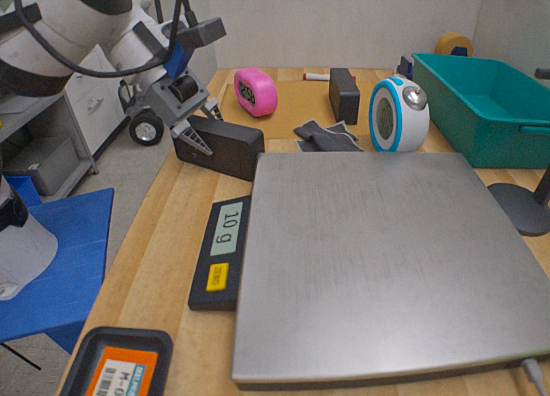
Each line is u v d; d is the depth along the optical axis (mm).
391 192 375
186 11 320
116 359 246
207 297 284
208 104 461
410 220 338
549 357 236
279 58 868
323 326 243
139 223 391
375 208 352
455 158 437
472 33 826
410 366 216
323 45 849
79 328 591
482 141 458
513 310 248
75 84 1747
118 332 257
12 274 430
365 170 409
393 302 260
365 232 324
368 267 289
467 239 315
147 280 324
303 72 850
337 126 593
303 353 225
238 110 653
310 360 221
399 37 837
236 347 227
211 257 322
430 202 361
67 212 596
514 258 294
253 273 282
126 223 1632
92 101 1942
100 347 255
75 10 273
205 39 328
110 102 2174
